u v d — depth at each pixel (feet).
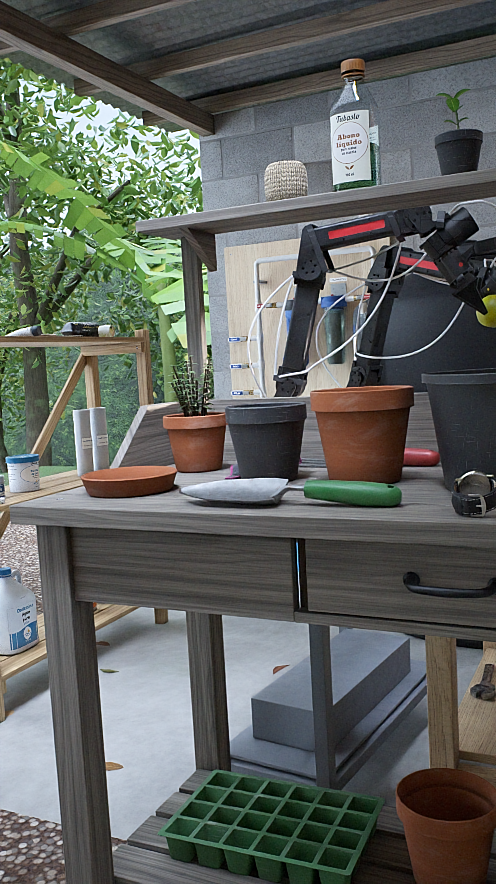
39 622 9.629
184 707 8.092
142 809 6.266
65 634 3.920
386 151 12.582
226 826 4.337
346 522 3.114
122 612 9.862
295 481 4.112
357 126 4.264
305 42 10.830
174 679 8.828
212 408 4.743
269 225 4.859
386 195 4.171
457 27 11.499
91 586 3.857
